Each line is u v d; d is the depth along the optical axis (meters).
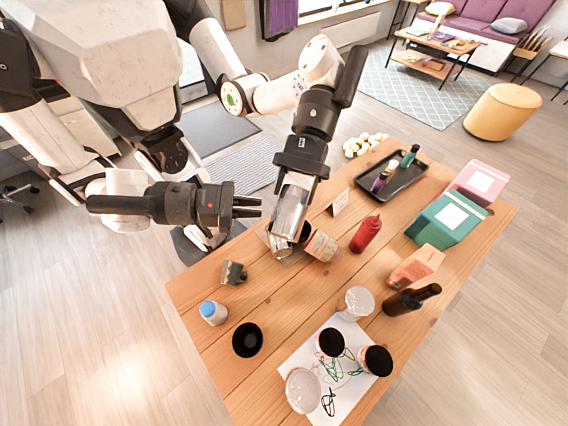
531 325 1.315
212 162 2.088
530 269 1.514
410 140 2.316
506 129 2.131
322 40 0.362
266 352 0.577
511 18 2.859
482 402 1.112
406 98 2.792
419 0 3.395
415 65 3.019
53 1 0.370
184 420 1.066
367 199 0.872
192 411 1.085
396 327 0.612
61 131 0.464
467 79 3.098
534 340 1.270
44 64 0.401
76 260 1.530
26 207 1.721
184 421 1.064
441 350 1.239
